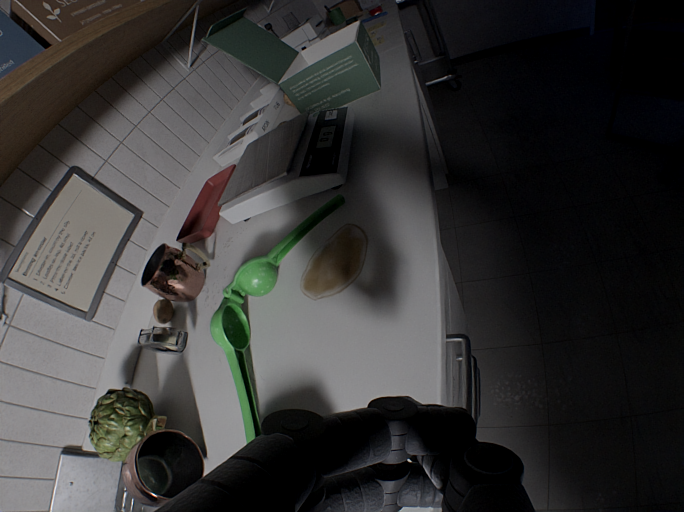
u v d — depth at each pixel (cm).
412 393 19.6
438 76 173.3
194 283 41.3
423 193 29.6
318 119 43.6
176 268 38.2
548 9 131.8
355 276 28.6
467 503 5.4
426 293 23.5
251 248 41.7
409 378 20.4
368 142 40.4
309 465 6.3
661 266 63.8
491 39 168.6
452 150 148.8
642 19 65.2
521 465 6.4
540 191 107.4
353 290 27.8
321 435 7.3
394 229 29.1
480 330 94.6
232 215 44.2
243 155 49.7
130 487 17.6
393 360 21.9
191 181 65.4
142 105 53.8
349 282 28.6
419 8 159.3
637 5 68.8
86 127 41.0
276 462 5.7
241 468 5.1
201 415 29.3
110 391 30.8
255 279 29.8
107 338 42.2
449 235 122.7
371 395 21.2
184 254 39.9
